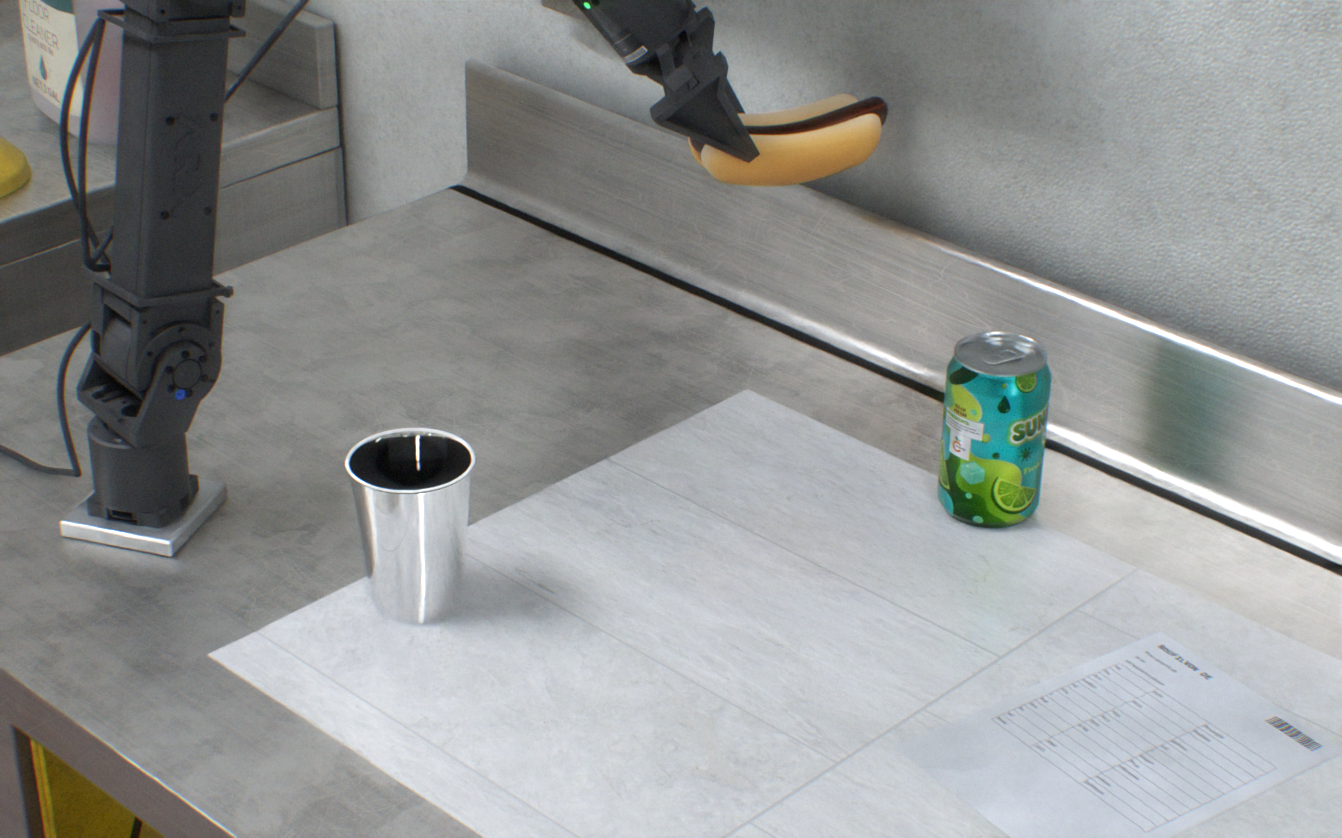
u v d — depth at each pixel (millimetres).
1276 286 1632
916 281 1811
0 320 2093
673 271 1983
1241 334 1664
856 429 1767
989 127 1755
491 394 1807
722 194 1923
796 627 1547
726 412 1784
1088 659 1520
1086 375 1729
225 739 1444
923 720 1464
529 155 2069
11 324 2102
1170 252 1682
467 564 1606
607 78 2018
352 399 1798
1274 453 1639
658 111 1679
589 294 1949
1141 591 1586
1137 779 1416
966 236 1806
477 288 1956
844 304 1871
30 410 1780
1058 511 1672
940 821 1382
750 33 1888
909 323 1830
